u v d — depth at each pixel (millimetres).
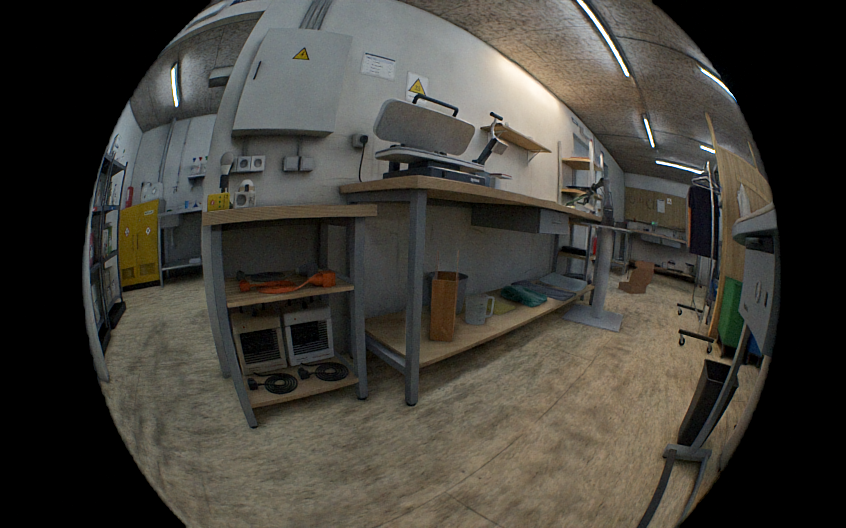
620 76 1624
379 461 802
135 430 276
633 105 2114
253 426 806
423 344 1293
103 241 635
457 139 1409
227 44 1028
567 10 949
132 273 1739
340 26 1032
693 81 751
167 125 1882
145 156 1714
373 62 1258
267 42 728
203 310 1815
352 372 1152
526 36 1539
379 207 1527
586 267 2761
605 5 630
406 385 1131
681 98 1253
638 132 2861
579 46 1423
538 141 2494
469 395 1238
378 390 1237
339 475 704
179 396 765
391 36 1264
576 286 2504
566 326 2095
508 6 1140
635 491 479
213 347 1312
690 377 1065
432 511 599
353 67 1196
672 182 4561
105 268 872
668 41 499
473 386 1313
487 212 1801
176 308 1712
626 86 1762
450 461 826
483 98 1887
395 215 1606
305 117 1025
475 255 2128
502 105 2047
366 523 523
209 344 1330
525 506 590
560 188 2872
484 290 2281
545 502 590
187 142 2346
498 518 557
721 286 1433
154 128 1647
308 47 890
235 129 820
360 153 1379
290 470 665
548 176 2712
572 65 1817
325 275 977
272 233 1165
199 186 2744
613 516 412
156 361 901
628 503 437
